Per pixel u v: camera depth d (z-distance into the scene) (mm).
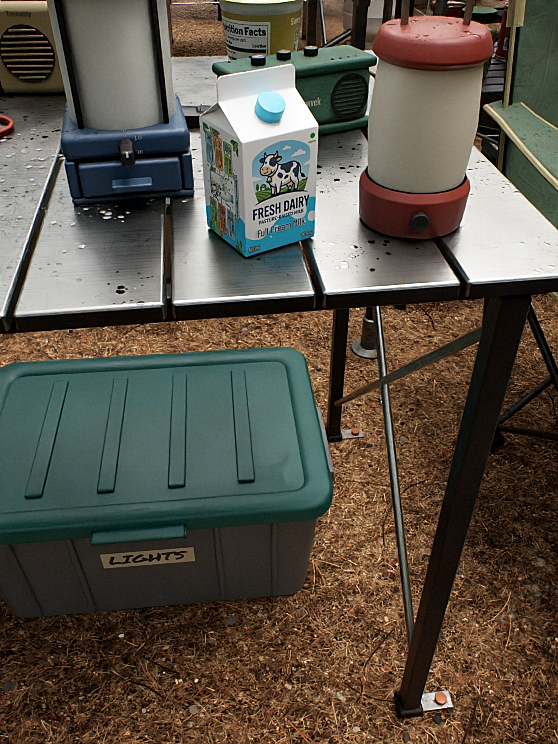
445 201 481
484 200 554
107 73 498
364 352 1557
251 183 446
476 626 1028
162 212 539
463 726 913
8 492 920
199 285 451
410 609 884
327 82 644
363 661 984
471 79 439
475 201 553
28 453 978
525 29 973
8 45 740
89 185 535
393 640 1010
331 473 1012
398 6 1124
